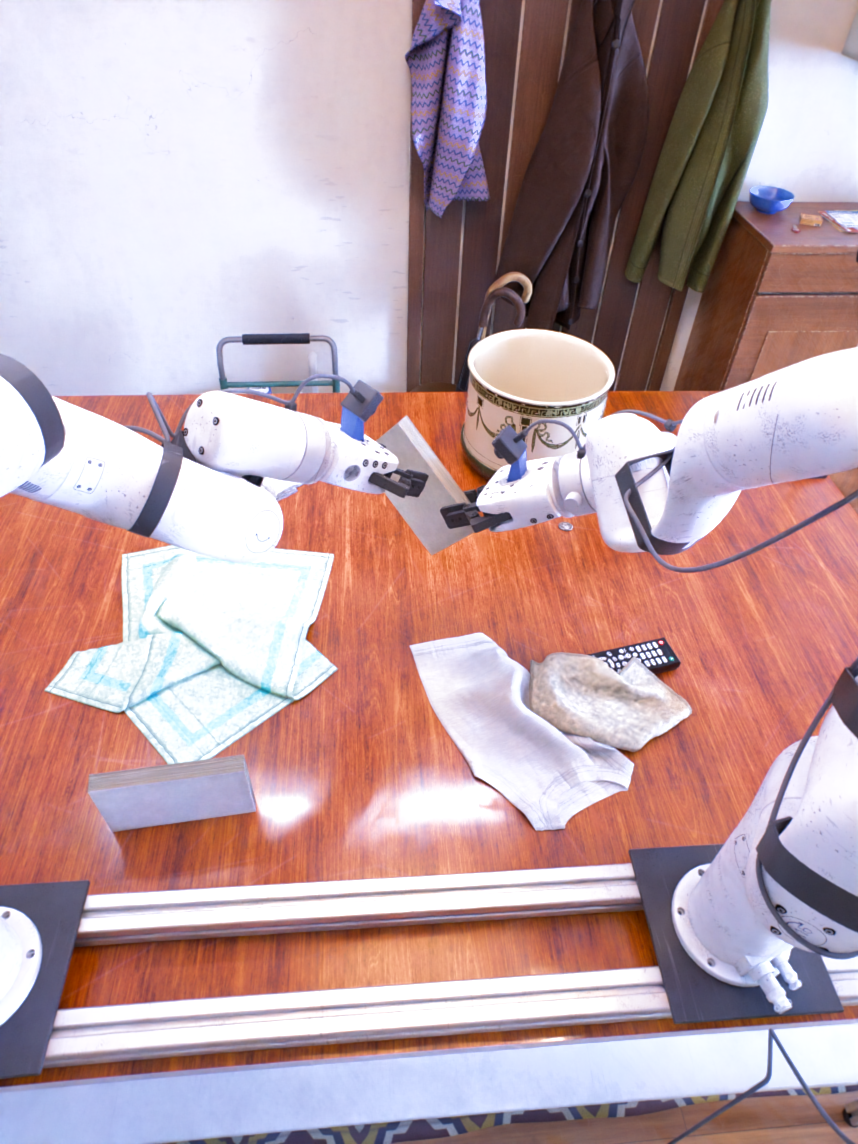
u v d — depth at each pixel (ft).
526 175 6.284
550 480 2.853
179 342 7.342
